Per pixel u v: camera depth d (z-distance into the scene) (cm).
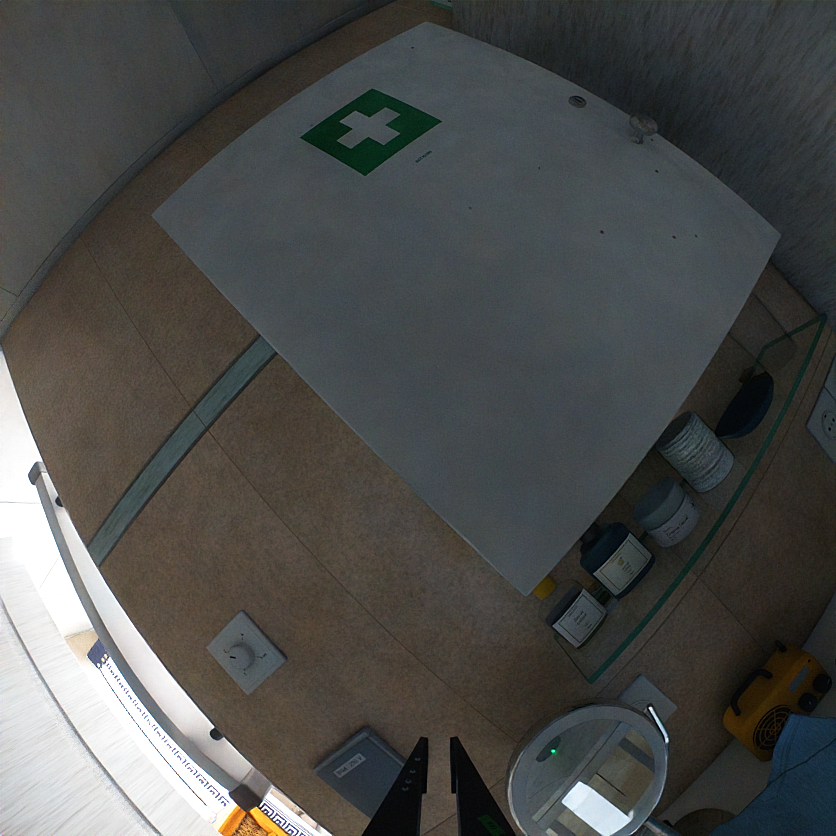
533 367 28.6
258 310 31.3
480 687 39.9
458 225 31.3
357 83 36.2
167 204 35.1
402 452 28.3
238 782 40.1
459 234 31.1
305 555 44.1
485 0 43.4
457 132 33.4
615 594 34.1
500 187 31.8
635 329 28.5
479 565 42.5
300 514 45.0
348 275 31.2
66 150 44.4
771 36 23.1
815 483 39.9
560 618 32.8
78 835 38.1
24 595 66.1
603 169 31.5
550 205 31.1
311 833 128.4
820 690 26.9
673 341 28.1
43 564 106.6
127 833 44.5
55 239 54.0
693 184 30.7
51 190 47.1
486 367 28.9
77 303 54.5
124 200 58.1
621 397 27.7
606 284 29.4
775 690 29.2
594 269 29.7
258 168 34.6
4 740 40.8
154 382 49.8
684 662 38.0
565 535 26.4
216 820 116.4
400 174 32.8
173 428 48.4
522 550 26.4
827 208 32.2
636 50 36.2
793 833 18.8
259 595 43.6
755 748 28.2
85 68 37.0
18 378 53.3
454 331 29.6
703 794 31.3
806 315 44.1
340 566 43.6
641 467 42.8
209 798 136.1
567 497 26.8
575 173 31.6
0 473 72.7
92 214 56.7
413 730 39.4
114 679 150.7
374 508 44.5
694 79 34.0
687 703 36.8
